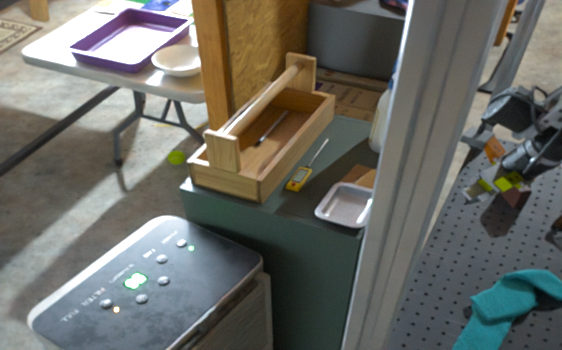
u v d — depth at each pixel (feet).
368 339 1.538
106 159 8.200
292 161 4.258
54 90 9.445
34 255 6.932
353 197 4.084
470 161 4.488
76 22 6.457
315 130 4.461
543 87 9.486
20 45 10.483
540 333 3.373
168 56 5.732
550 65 9.969
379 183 1.009
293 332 5.360
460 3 0.725
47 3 10.955
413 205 1.021
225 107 5.298
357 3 5.857
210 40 4.735
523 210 4.093
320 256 4.162
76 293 3.943
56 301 3.896
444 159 0.910
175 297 3.918
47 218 7.372
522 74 9.767
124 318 3.798
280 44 5.679
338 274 4.259
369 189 4.060
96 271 4.079
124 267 4.104
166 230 4.359
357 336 1.499
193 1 4.490
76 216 7.397
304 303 4.825
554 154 2.672
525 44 3.863
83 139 8.526
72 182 7.856
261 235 4.248
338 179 4.233
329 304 4.671
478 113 8.974
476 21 0.713
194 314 3.819
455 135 0.869
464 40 0.738
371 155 4.427
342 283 4.338
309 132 4.347
